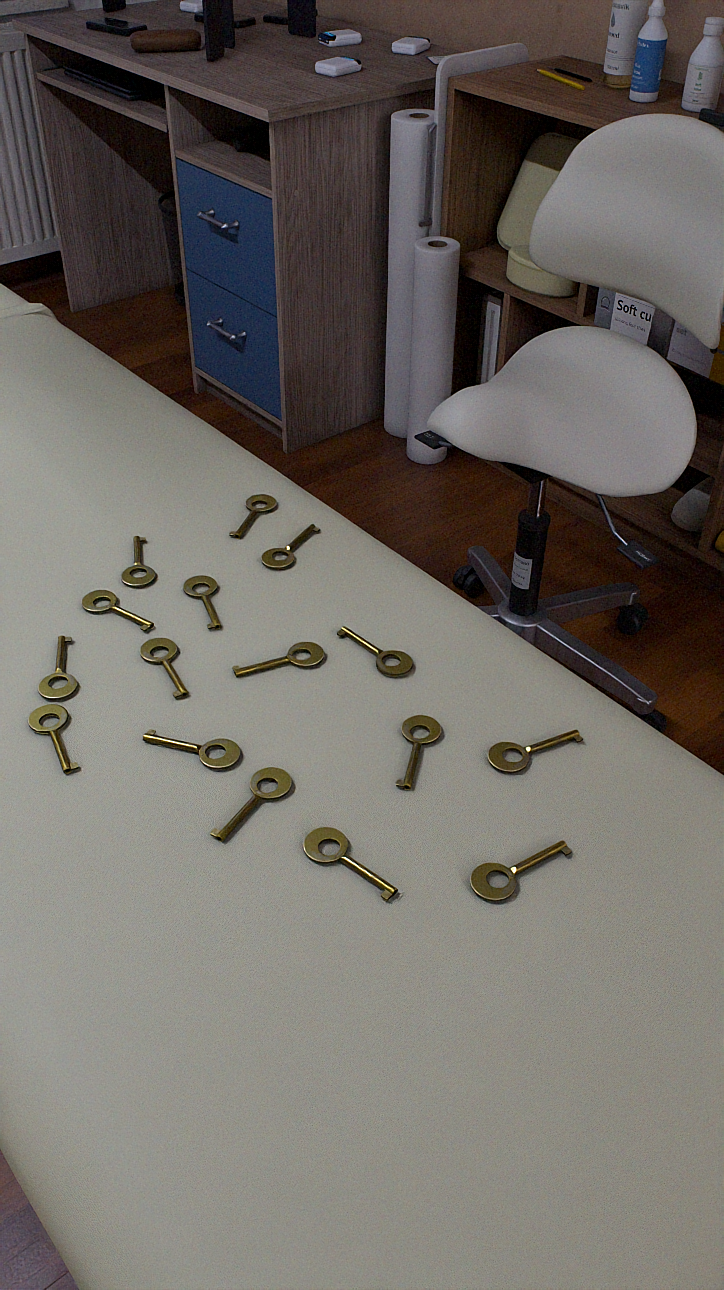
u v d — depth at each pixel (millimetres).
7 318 1591
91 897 799
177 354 3017
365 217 2399
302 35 2616
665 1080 694
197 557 1130
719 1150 660
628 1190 641
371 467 2559
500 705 961
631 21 2006
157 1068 697
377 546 1159
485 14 2438
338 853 826
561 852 835
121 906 793
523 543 1810
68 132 2955
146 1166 650
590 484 1597
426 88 2315
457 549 2304
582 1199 637
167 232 3134
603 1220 628
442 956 763
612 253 1643
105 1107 678
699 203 1510
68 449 1299
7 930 777
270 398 2567
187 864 823
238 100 2161
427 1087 689
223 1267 607
